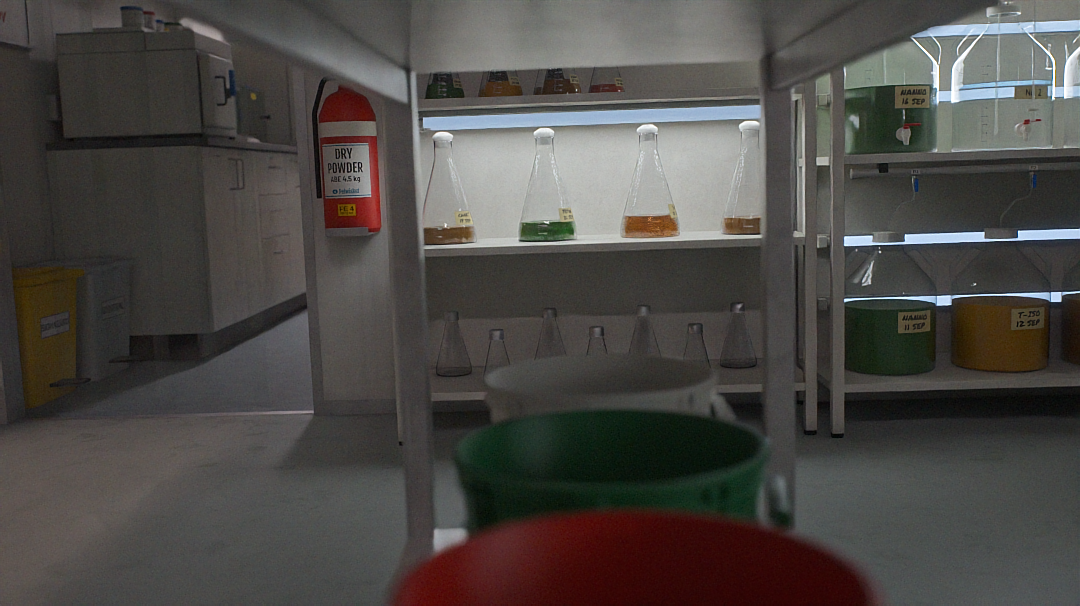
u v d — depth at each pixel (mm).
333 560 1966
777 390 1433
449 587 679
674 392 1148
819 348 3126
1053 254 3072
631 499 806
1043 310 2769
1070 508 2113
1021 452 2530
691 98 2688
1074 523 2025
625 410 1066
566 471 1064
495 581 711
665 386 1359
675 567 735
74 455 2824
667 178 3078
